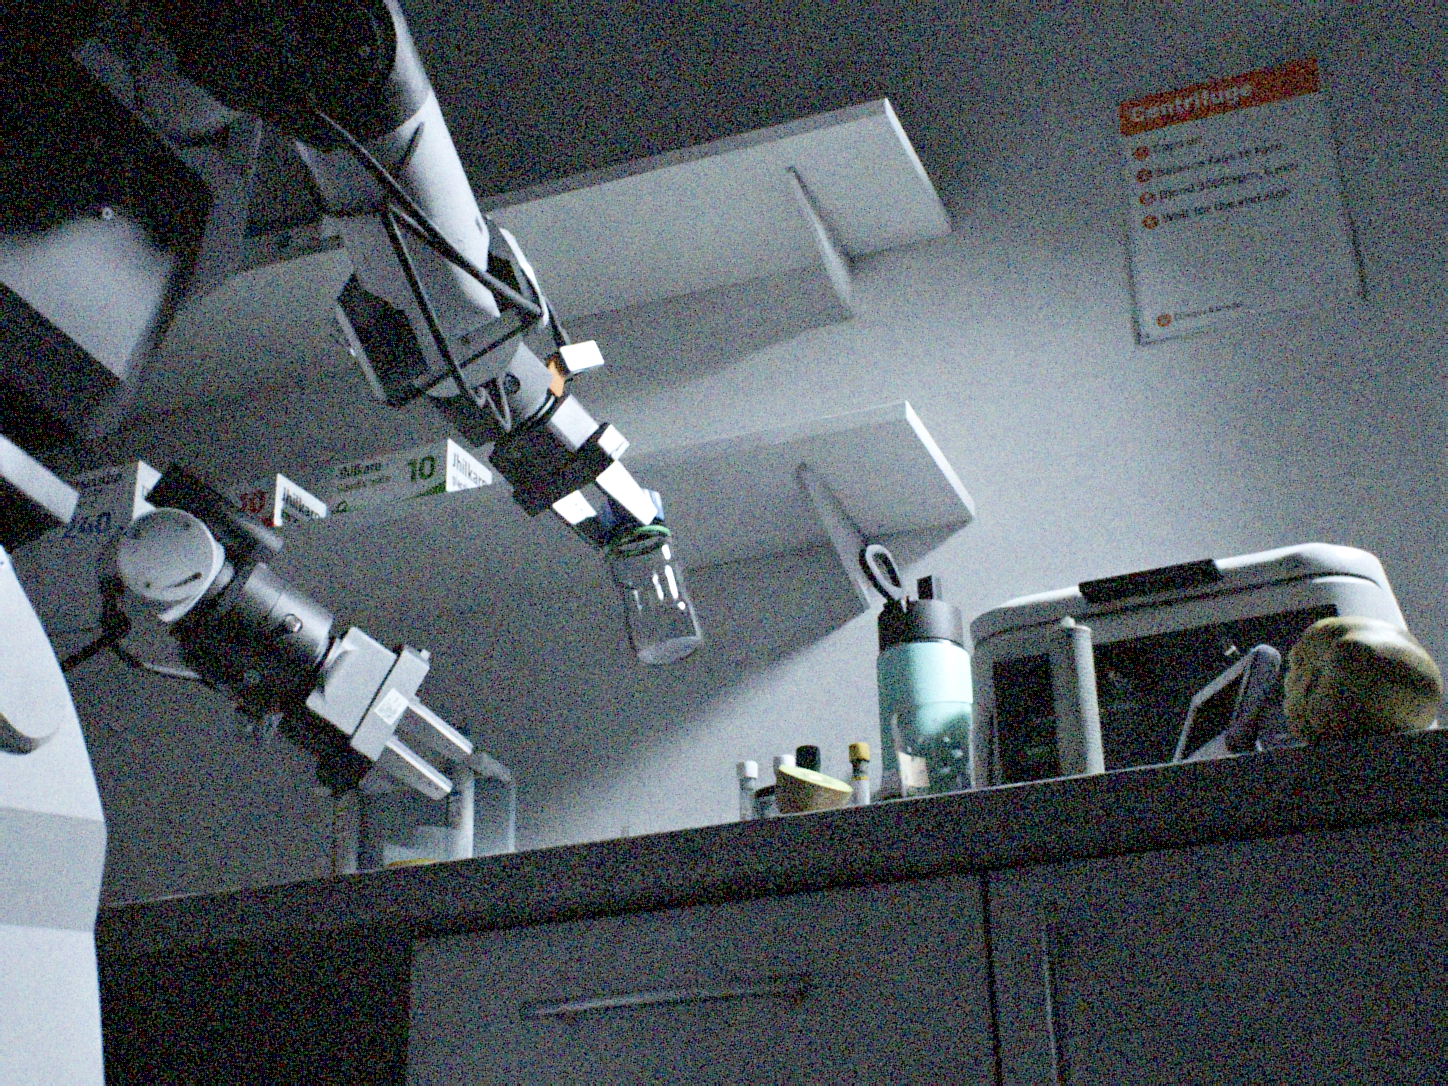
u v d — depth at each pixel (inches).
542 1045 55.29
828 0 96.96
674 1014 54.24
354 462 85.69
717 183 85.36
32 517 45.40
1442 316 79.59
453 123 102.78
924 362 87.35
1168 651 58.04
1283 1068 48.14
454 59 104.47
